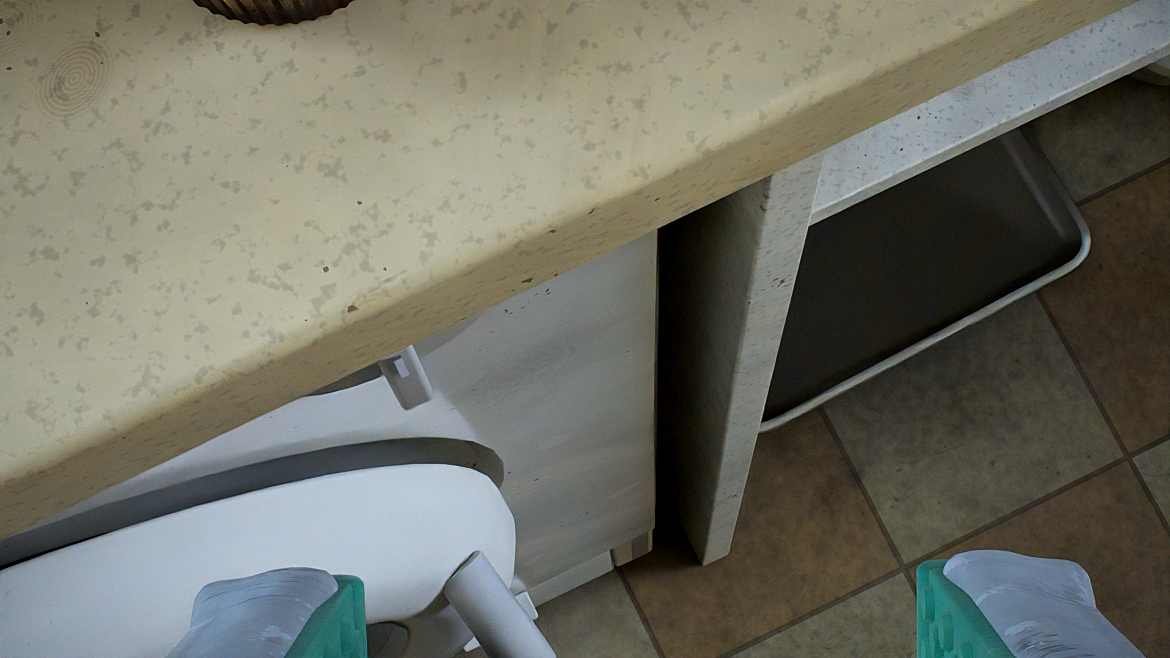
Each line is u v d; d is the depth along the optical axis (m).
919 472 1.295
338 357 0.408
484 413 0.734
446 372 0.661
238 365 0.389
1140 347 1.309
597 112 0.397
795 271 0.681
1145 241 1.325
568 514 0.995
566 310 0.658
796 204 0.605
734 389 0.817
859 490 1.294
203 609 0.168
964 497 1.291
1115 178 1.335
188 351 0.389
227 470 0.684
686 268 0.786
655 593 1.283
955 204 1.333
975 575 0.166
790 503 1.293
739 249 0.659
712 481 1.023
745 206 0.617
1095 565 1.278
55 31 0.404
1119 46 0.872
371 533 0.687
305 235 0.393
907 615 1.275
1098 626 0.155
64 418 0.387
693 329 0.843
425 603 0.737
